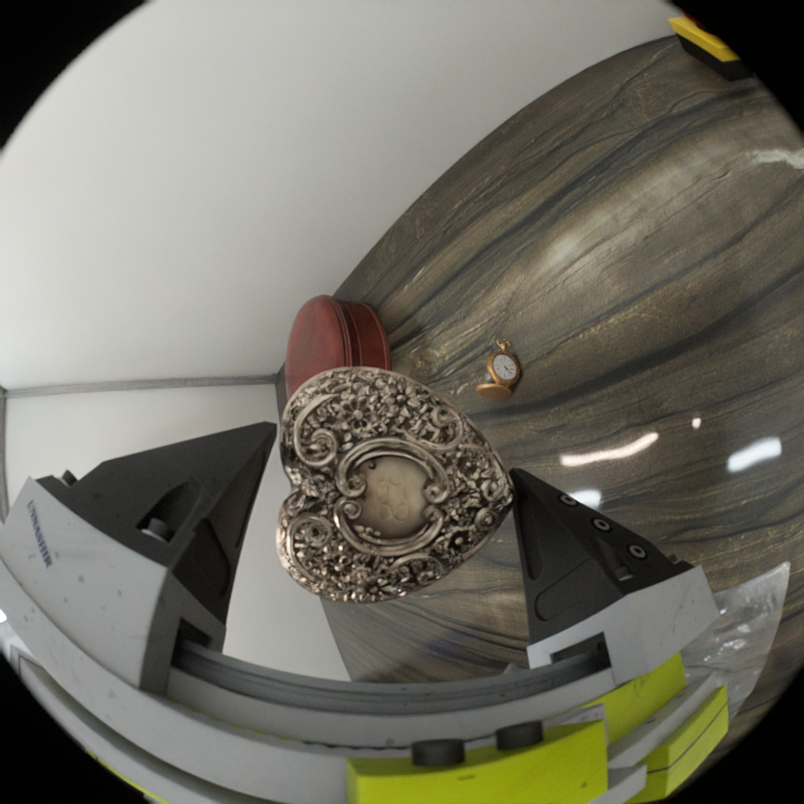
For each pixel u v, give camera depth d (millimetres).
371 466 82
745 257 93
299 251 400
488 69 158
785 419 79
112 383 532
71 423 433
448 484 85
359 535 80
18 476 250
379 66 151
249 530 690
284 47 103
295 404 85
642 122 119
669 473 160
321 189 299
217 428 719
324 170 272
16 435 270
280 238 361
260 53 100
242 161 219
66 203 111
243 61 101
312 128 210
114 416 533
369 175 296
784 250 57
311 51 117
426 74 166
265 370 793
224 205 268
